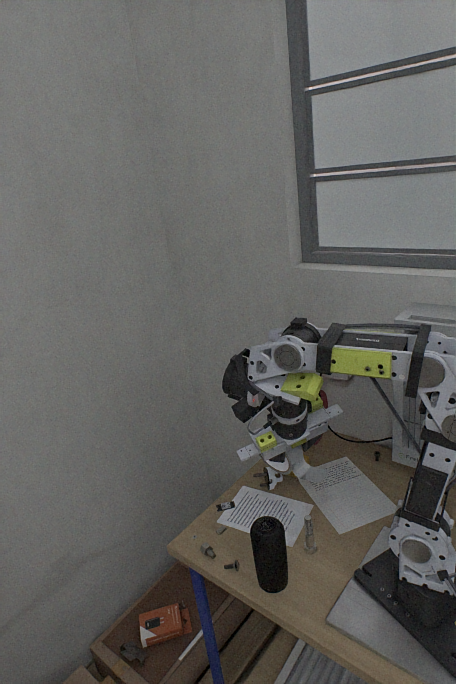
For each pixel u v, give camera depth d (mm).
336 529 931
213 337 1445
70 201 1154
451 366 553
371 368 598
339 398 1214
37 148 1071
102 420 1334
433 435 597
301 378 692
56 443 1228
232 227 1233
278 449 790
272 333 731
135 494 1479
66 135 1120
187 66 1137
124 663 1286
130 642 1335
